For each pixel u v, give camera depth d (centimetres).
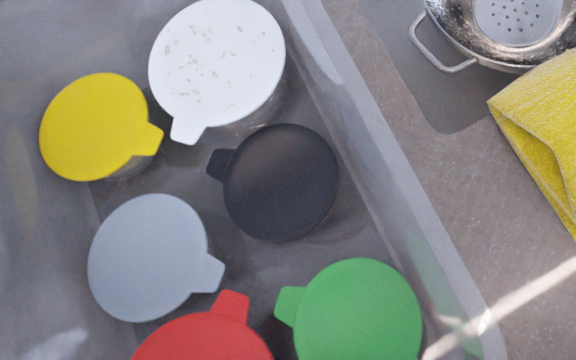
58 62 52.7
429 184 46.2
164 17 53.7
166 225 41.5
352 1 52.9
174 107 43.3
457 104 71.4
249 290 44.2
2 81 52.4
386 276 39.1
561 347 41.3
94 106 45.4
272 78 43.6
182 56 44.9
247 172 42.6
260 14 45.7
